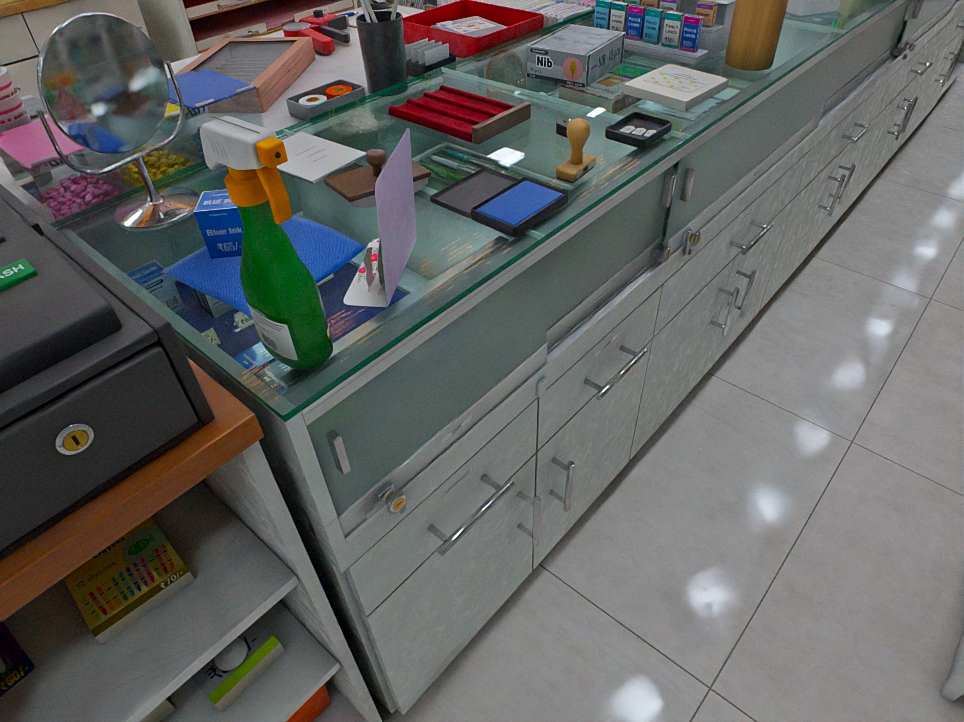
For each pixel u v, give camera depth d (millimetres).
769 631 1275
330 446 626
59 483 433
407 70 1266
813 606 1310
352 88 1177
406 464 751
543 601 1339
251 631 898
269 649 878
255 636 892
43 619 687
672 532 1452
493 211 773
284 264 528
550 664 1242
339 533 699
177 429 491
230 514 785
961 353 1867
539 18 1403
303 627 931
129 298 473
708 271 1327
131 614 675
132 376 442
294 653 903
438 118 1008
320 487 637
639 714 1168
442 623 1050
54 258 463
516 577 1239
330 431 619
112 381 432
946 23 2319
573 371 1006
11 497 410
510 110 978
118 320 442
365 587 799
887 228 2391
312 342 573
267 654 873
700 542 1431
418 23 1459
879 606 1304
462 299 685
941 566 1365
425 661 1067
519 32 1374
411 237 729
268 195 470
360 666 1046
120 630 674
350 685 960
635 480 1563
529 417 954
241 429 522
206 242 721
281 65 1207
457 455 830
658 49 1225
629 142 927
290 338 562
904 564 1372
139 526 753
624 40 1183
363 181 808
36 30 1982
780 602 1320
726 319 1480
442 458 803
